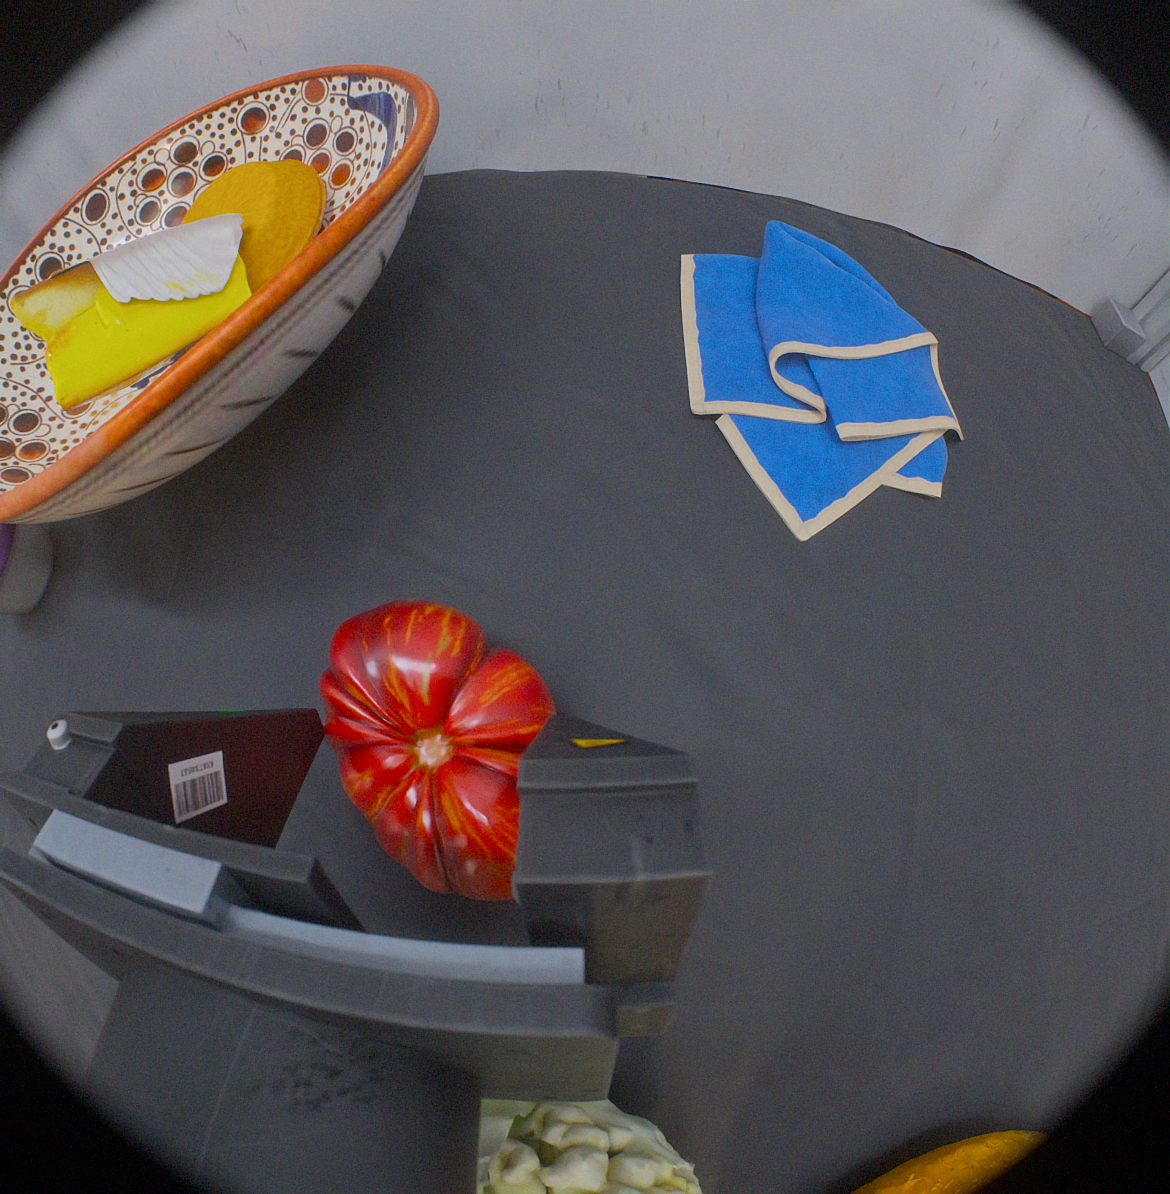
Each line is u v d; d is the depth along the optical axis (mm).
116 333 162
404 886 190
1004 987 163
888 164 265
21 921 158
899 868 189
